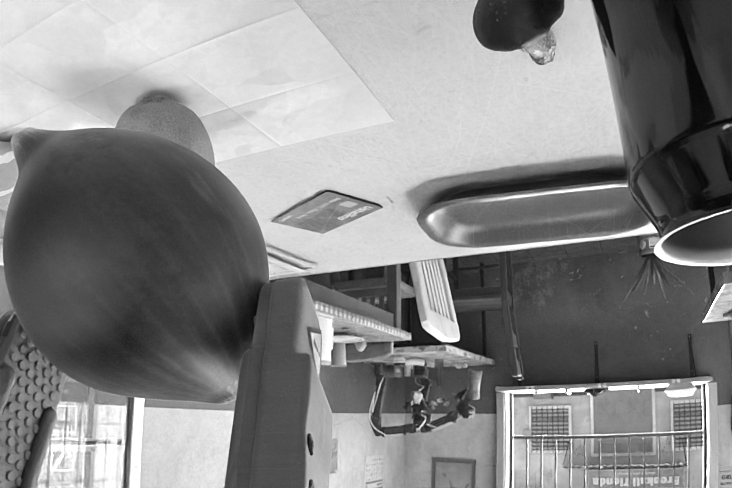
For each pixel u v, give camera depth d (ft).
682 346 10.653
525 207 1.369
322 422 0.413
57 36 0.754
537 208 1.371
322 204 1.424
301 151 1.140
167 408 7.237
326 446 0.421
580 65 0.788
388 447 12.882
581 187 1.120
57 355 0.418
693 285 10.758
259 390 0.385
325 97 0.927
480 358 11.753
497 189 1.243
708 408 10.048
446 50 0.786
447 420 11.712
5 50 0.778
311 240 1.745
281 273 2.051
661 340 10.935
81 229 0.386
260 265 0.468
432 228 1.439
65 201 0.393
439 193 1.333
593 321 11.854
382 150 1.123
